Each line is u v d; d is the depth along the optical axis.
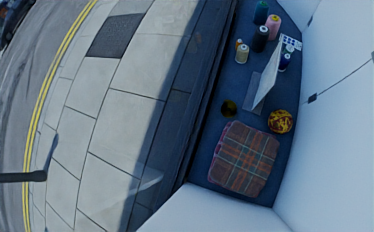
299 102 0.453
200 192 0.423
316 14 0.337
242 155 0.417
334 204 0.175
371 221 0.073
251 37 0.529
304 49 0.455
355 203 0.125
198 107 0.468
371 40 0.109
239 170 0.412
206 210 0.304
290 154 0.433
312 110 0.356
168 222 0.214
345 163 0.183
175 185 0.459
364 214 0.095
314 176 0.272
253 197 0.429
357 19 0.134
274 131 0.430
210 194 0.430
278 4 0.526
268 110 0.477
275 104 0.474
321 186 0.234
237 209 0.355
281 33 0.503
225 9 0.523
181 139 0.478
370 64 0.128
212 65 0.484
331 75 0.273
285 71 0.481
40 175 1.183
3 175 0.738
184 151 0.456
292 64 0.478
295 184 0.344
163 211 0.246
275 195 0.429
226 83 0.522
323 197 0.215
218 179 0.421
